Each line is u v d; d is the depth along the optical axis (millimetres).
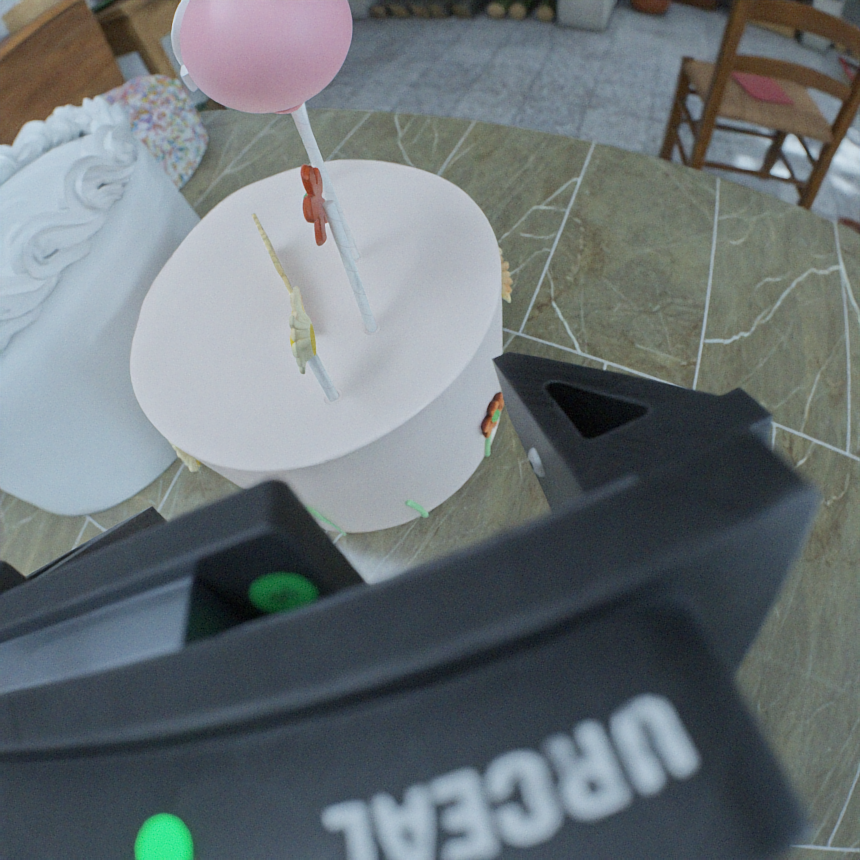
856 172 1249
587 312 259
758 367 230
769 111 867
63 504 236
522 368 90
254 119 410
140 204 190
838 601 175
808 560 186
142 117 320
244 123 411
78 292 168
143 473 247
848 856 118
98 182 162
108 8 901
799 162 1291
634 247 274
